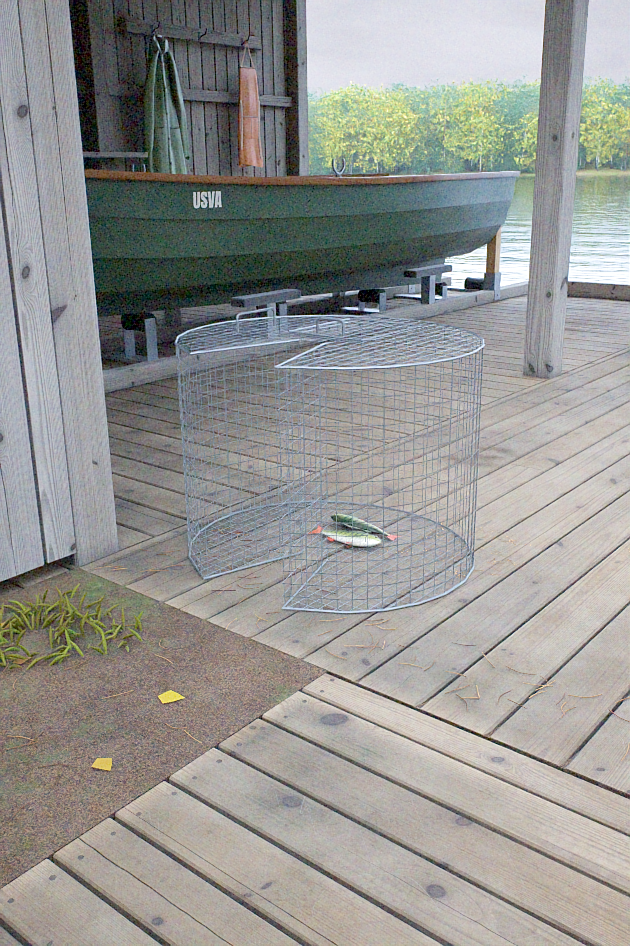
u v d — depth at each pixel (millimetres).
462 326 4921
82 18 5428
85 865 1119
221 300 4418
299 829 1173
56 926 1028
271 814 1201
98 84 5538
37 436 1814
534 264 3572
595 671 1524
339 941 1002
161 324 5163
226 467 2632
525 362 3706
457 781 1259
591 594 1801
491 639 1635
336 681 1513
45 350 1789
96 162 5682
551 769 1281
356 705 1444
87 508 1960
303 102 6971
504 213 5528
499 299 5860
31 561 1861
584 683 1489
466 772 1278
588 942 1000
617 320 5032
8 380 1738
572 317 5158
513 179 5462
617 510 2241
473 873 1095
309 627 1689
